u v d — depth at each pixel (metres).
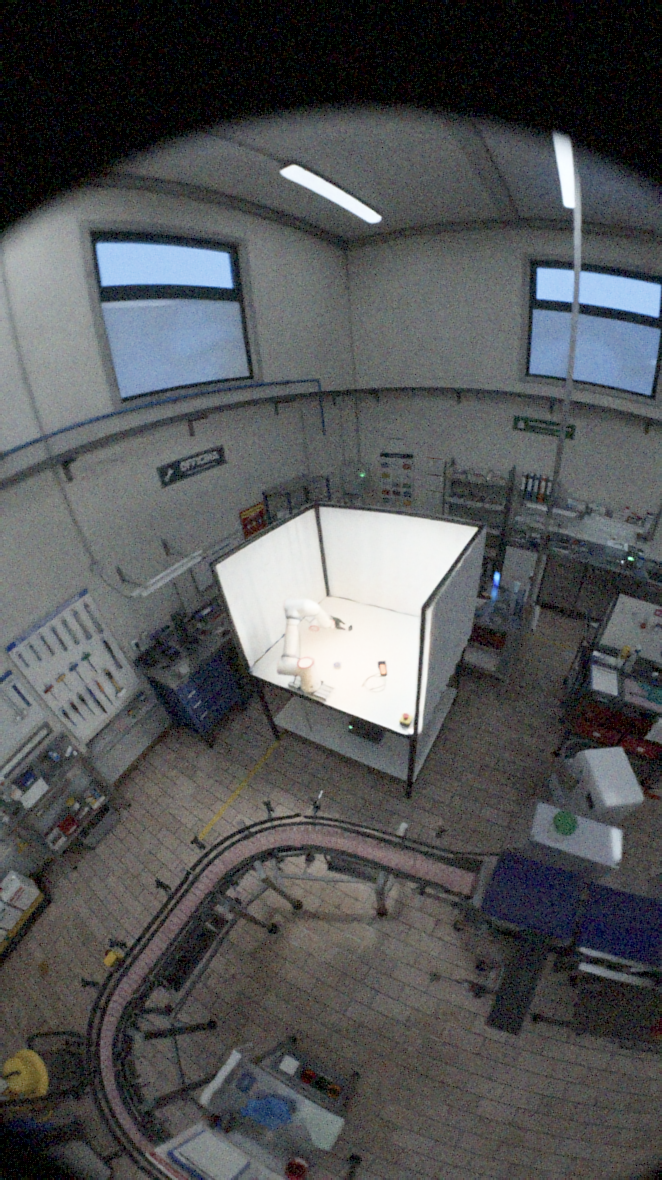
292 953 2.001
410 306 3.124
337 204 1.763
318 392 3.374
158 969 1.264
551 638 4.224
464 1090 1.285
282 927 2.134
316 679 2.452
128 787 2.970
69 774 2.471
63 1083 0.944
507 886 1.501
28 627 1.910
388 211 1.932
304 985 1.843
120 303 1.471
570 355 1.450
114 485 2.157
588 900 1.386
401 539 2.683
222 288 2.038
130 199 0.879
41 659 2.025
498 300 2.677
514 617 3.144
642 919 1.238
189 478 2.739
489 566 4.884
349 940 2.065
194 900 1.514
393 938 2.062
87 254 0.989
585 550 4.136
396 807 2.793
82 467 1.872
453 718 3.419
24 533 1.681
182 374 2.252
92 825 2.594
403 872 1.577
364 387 4.176
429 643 1.680
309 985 1.843
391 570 2.939
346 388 4.090
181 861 2.474
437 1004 1.717
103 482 2.067
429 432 4.267
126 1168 0.700
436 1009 1.694
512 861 1.589
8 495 1.483
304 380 3.303
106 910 2.116
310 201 1.664
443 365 3.539
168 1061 1.375
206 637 3.099
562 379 3.053
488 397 3.591
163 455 2.418
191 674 2.784
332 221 2.109
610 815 2.011
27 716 2.031
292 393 3.345
